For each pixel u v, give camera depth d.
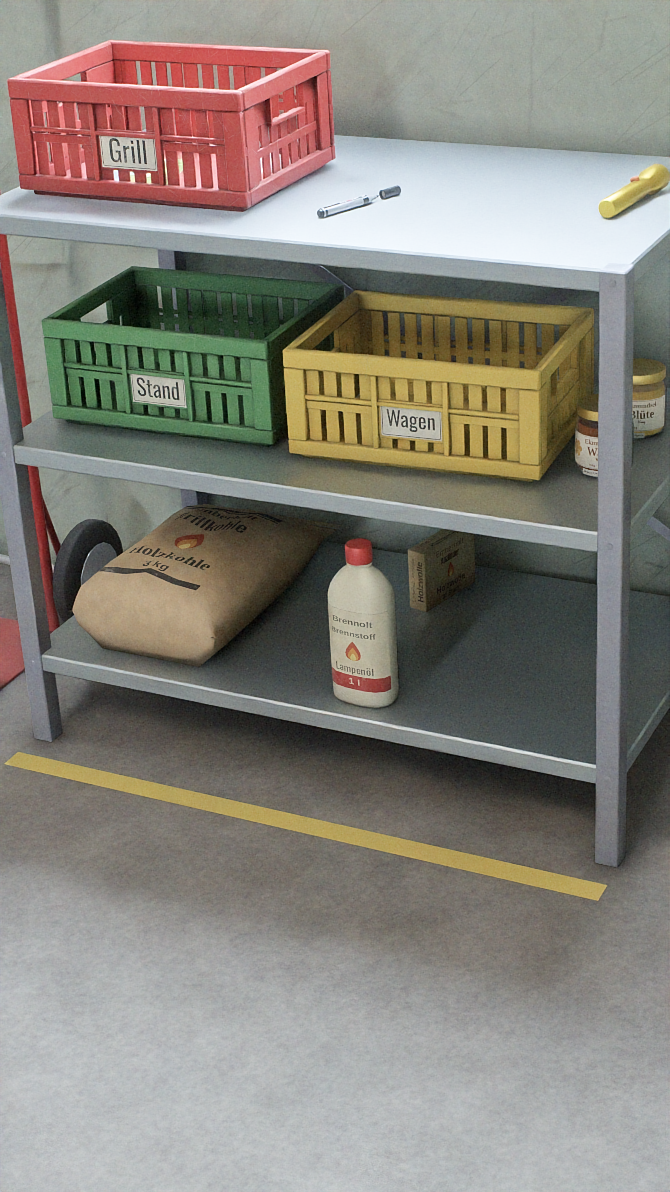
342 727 2.947
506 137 3.044
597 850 2.830
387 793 3.037
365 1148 2.343
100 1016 2.590
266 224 2.706
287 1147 2.352
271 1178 2.307
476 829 2.936
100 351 2.984
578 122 2.982
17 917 2.798
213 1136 2.376
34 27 3.336
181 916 2.779
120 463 2.920
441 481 2.792
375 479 2.811
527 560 3.354
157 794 3.068
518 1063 2.464
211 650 3.059
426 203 2.757
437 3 3.001
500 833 2.923
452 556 3.237
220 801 3.041
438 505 2.719
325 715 2.952
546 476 2.788
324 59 2.881
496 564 3.385
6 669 3.447
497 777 3.062
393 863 2.868
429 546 3.199
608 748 2.746
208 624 3.035
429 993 2.597
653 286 3.041
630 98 2.930
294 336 2.930
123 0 3.238
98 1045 2.538
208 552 3.148
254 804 3.029
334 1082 2.451
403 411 2.791
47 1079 2.484
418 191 2.815
